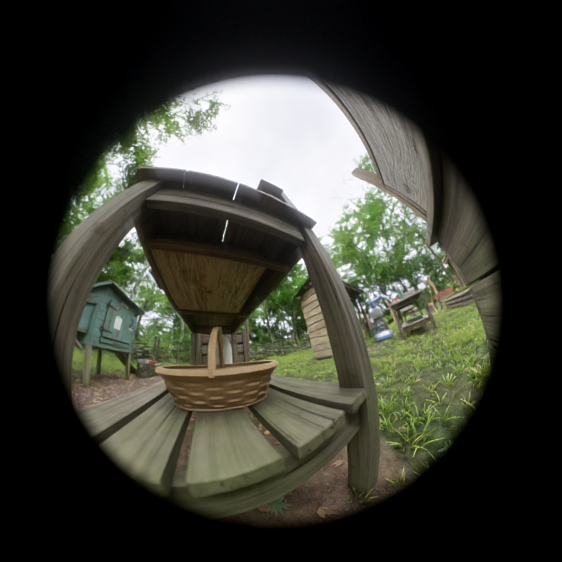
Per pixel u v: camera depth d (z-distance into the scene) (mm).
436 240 124
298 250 374
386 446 123
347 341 199
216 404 156
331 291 244
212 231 330
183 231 303
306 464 65
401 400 279
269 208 297
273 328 22008
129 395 114
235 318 1175
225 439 80
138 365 1196
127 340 990
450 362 225
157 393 182
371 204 12277
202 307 622
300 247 350
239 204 250
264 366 211
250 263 356
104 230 54
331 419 99
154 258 254
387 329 2257
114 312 759
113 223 66
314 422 103
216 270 381
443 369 237
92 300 463
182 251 253
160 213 210
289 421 117
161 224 241
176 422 92
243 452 62
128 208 83
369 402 137
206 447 61
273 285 525
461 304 739
